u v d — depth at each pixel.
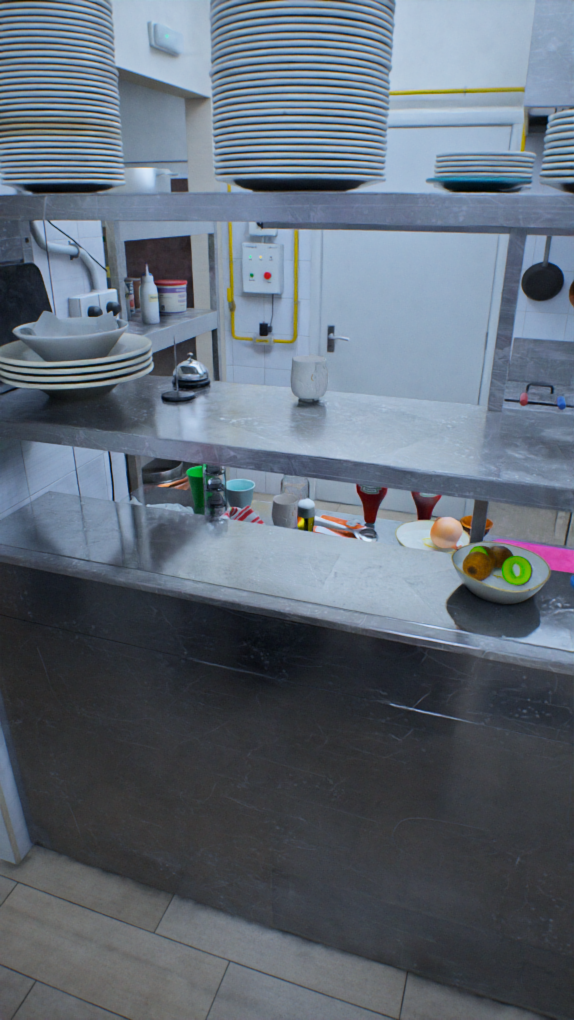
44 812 1.755
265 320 3.742
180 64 2.957
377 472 1.029
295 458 1.066
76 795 1.672
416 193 0.853
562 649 1.110
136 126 7.157
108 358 1.239
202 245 3.601
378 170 1.006
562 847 1.231
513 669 1.110
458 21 2.884
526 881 1.296
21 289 1.473
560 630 1.160
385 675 1.201
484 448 1.090
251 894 1.604
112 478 1.958
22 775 1.716
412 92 3.014
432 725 1.213
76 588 1.368
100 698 1.485
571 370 3.134
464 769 1.231
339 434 1.150
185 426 1.187
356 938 1.543
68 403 1.320
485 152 0.999
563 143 0.837
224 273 3.707
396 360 3.596
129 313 2.387
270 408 1.293
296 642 1.237
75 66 0.989
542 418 1.247
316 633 1.213
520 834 1.251
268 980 1.549
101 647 1.416
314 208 0.901
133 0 2.553
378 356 3.619
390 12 0.889
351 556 1.402
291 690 1.289
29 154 1.024
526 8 2.786
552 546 1.711
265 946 1.623
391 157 3.199
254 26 0.851
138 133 7.182
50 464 1.725
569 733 1.125
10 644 1.512
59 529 1.508
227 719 1.380
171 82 2.909
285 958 1.596
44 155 1.013
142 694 1.434
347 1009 1.490
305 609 1.213
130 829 1.656
